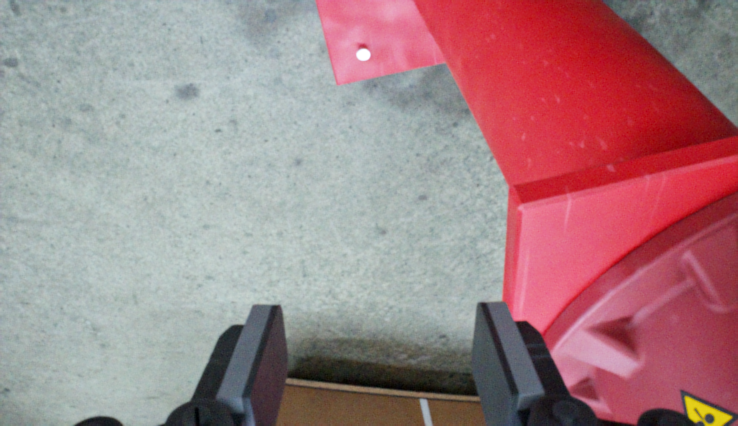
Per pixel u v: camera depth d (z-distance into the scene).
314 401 1.291
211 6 0.667
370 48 0.745
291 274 1.131
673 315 0.197
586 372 0.251
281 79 0.773
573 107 0.282
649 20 0.782
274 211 0.980
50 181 0.832
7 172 0.799
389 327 1.365
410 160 0.939
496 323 0.114
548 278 0.194
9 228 0.893
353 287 1.203
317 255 1.096
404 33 0.735
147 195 0.897
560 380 0.100
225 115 0.803
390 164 0.938
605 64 0.286
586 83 0.284
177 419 0.084
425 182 0.986
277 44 0.728
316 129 0.854
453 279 1.244
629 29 0.324
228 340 0.115
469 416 1.528
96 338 1.207
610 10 0.349
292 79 0.776
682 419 0.080
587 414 0.084
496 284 1.294
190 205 0.933
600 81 0.280
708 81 0.898
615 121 0.259
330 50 0.737
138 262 1.024
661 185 0.164
